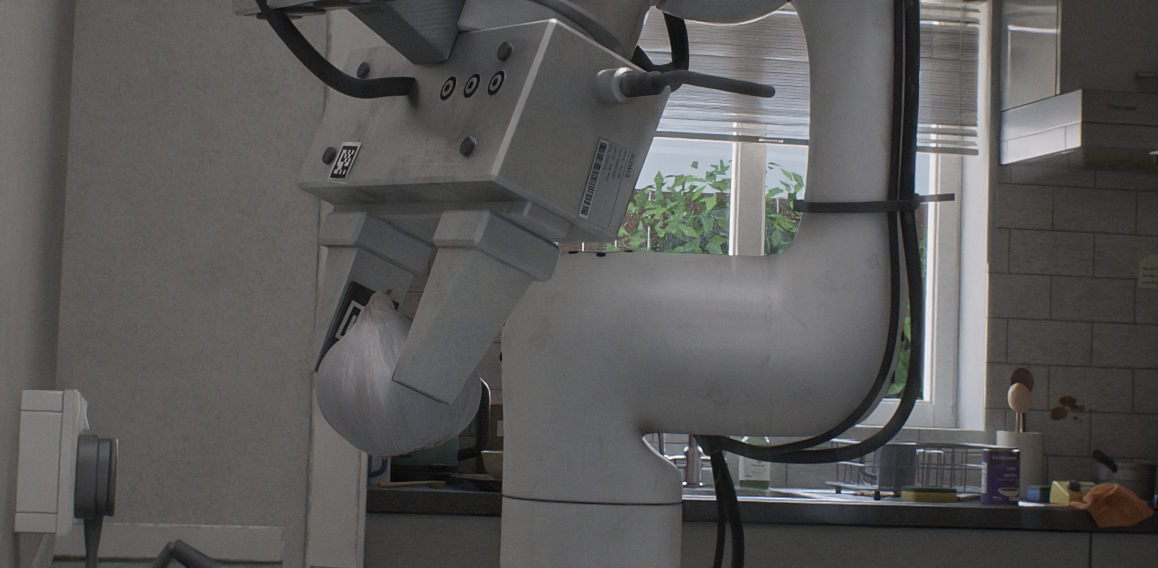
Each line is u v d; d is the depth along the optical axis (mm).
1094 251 5125
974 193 5178
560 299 990
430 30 723
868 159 967
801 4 991
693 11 761
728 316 978
